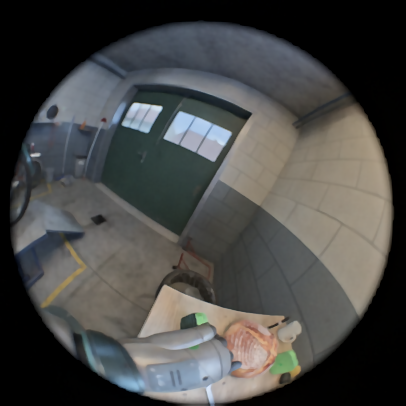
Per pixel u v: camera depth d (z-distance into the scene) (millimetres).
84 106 686
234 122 1295
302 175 791
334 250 283
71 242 686
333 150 391
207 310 291
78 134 1041
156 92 1199
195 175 1650
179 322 218
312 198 593
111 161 1759
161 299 262
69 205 956
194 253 1732
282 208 943
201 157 1550
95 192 1604
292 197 852
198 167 1605
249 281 834
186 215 1879
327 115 362
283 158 1174
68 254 570
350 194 245
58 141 621
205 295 1120
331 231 347
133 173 1777
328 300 168
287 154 1141
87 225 1022
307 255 457
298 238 599
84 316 282
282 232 798
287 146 1102
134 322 549
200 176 1644
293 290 409
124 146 1629
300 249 536
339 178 344
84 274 587
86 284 532
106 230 1201
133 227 1583
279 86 560
